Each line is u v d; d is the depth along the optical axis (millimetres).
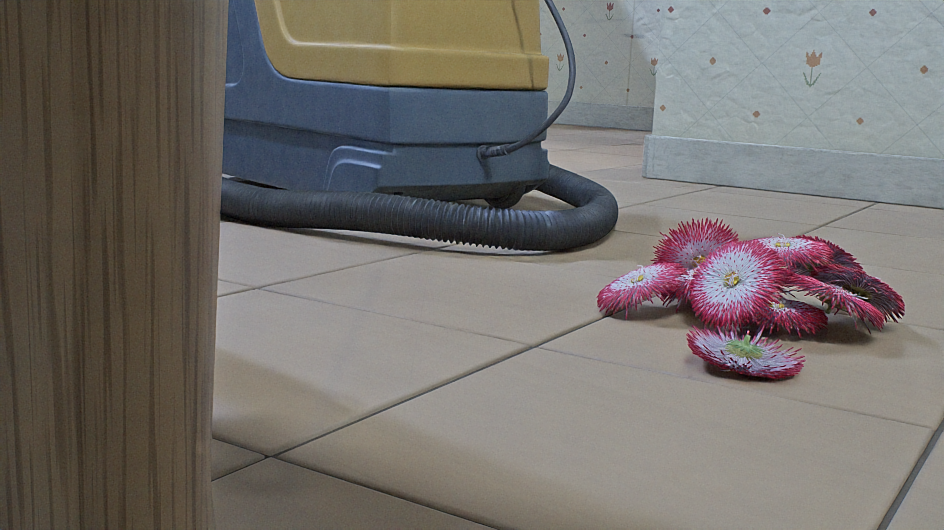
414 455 394
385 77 895
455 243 860
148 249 96
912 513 362
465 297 662
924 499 374
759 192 1345
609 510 352
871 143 1296
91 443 95
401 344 545
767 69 1353
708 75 1396
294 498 349
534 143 1009
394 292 666
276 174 1064
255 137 1090
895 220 1133
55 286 90
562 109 893
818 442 428
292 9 1012
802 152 1332
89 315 93
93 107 89
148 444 100
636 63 2612
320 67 969
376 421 429
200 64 99
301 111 1003
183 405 105
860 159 1295
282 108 1031
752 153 1366
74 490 95
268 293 648
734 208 1170
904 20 1257
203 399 110
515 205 1107
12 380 90
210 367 112
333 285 678
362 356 520
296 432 411
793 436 433
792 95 1340
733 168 1383
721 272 603
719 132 1399
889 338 608
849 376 527
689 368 528
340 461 385
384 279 704
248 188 901
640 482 378
